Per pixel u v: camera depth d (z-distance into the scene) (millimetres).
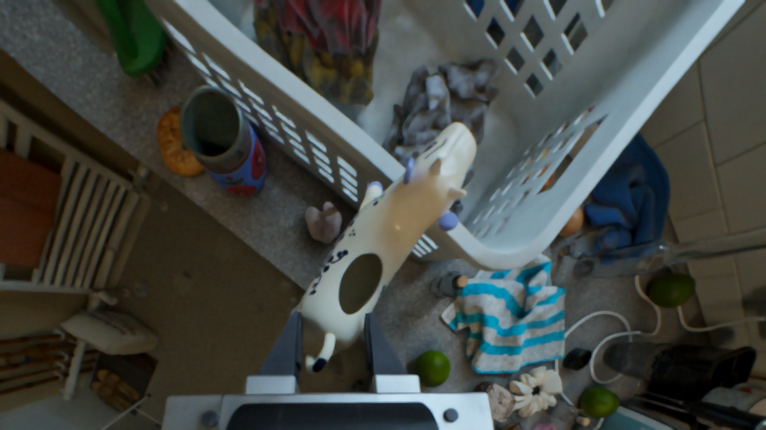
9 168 466
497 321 418
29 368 919
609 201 354
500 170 351
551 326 460
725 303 415
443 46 277
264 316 1221
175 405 87
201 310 1183
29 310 785
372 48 246
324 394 94
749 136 258
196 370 1309
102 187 689
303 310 134
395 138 300
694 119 274
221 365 1309
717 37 231
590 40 208
